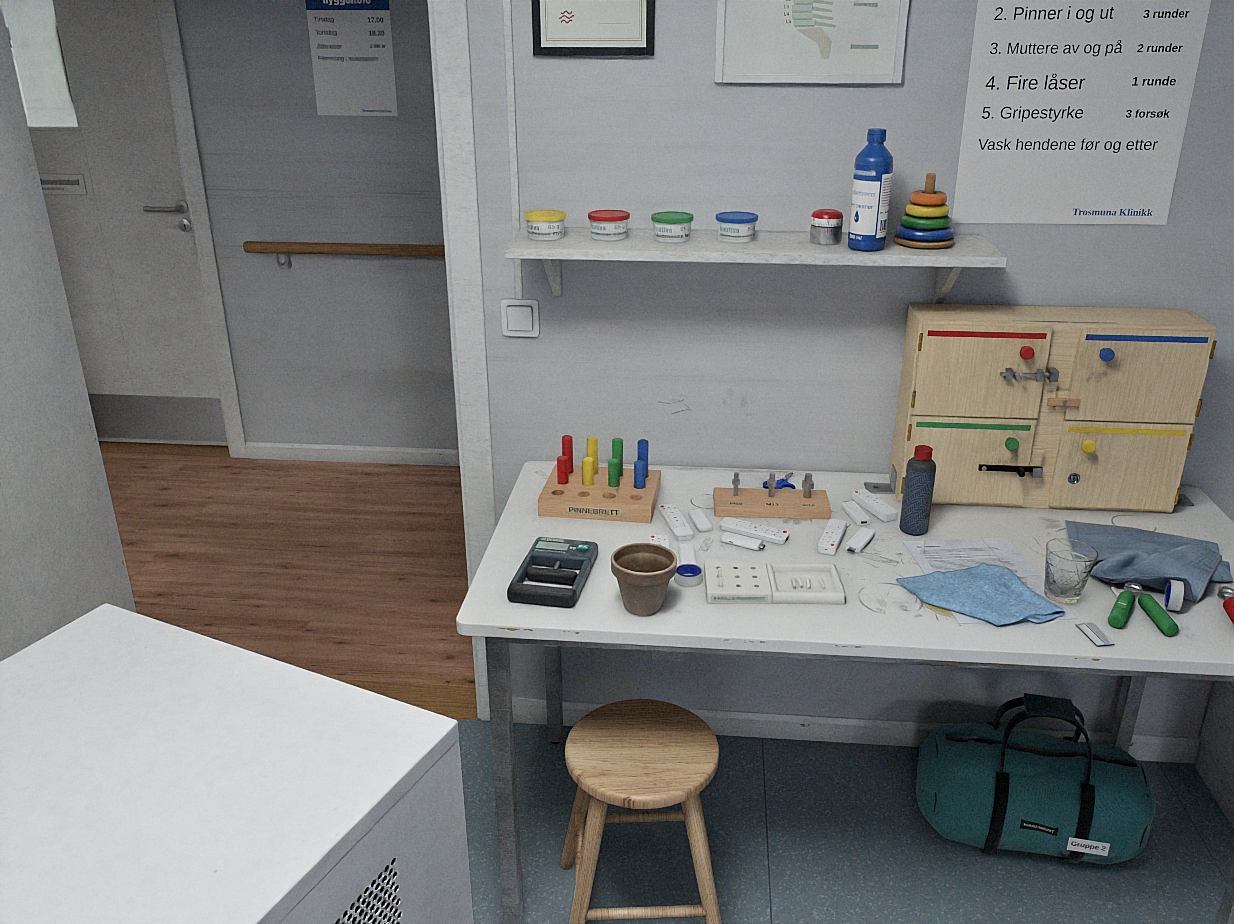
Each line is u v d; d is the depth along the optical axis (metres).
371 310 4.025
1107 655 1.682
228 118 3.778
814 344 2.246
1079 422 2.078
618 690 2.667
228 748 1.214
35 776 1.170
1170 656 1.678
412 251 3.828
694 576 1.877
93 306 4.223
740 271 2.198
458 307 2.277
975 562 1.961
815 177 2.105
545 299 2.264
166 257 4.107
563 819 2.402
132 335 4.258
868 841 2.336
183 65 3.705
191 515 3.844
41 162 4.000
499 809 1.990
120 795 1.142
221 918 0.987
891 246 2.008
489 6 2.034
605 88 2.075
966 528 2.091
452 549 3.597
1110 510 2.161
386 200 3.844
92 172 3.996
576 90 2.082
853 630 1.751
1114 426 2.074
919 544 2.027
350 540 3.660
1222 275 2.105
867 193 1.920
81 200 4.046
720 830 2.368
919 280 2.169
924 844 2.327
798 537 2.058
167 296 4.174
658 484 2.227
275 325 4.089
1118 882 2.225
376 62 3.647
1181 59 1.952
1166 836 2.347
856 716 2.628
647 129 2.099
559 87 2.083
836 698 2.612
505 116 2.116
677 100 2.071
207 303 4.065
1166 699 2.520
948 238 1.987
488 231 2.216
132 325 4.240
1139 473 2.109
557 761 2.586
